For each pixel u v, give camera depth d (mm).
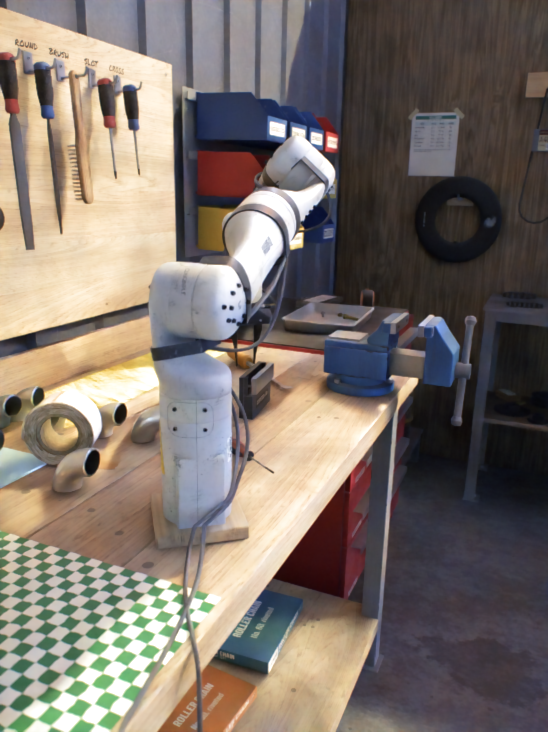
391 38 2869
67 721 526
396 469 2486
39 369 1363
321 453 1073
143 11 1568
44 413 976
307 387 1429
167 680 575
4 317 1253
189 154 1807
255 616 1710
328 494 988
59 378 1424
